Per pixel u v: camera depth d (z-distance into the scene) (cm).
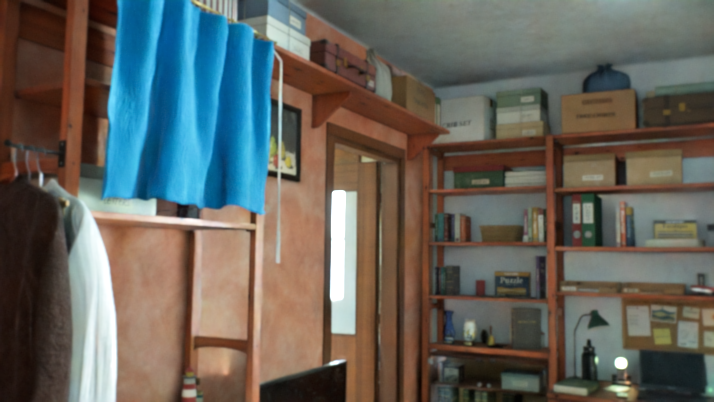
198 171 202.4
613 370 411.8
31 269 137.6
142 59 184.6
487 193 447.3
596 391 378.9
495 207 456.3
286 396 265.5
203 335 261.1
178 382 248.3
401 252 424.8
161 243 242.9
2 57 185.8
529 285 432.0
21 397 135.7
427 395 435.0
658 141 410.8
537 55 407.4
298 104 326.6
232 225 226.9
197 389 257.2
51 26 203.4
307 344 326.9
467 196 466.6
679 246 375.0
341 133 360.8
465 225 438.9
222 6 230.4
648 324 403.8
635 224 412.9
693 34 366.4
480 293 443.8
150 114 192.3
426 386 435.8
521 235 431.8
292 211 319.0
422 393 436.7
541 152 443.1
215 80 208.9
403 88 378.4
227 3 232.5
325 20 351.1
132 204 194.2
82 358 141.0
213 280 267.3
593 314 398.1
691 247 369.3
